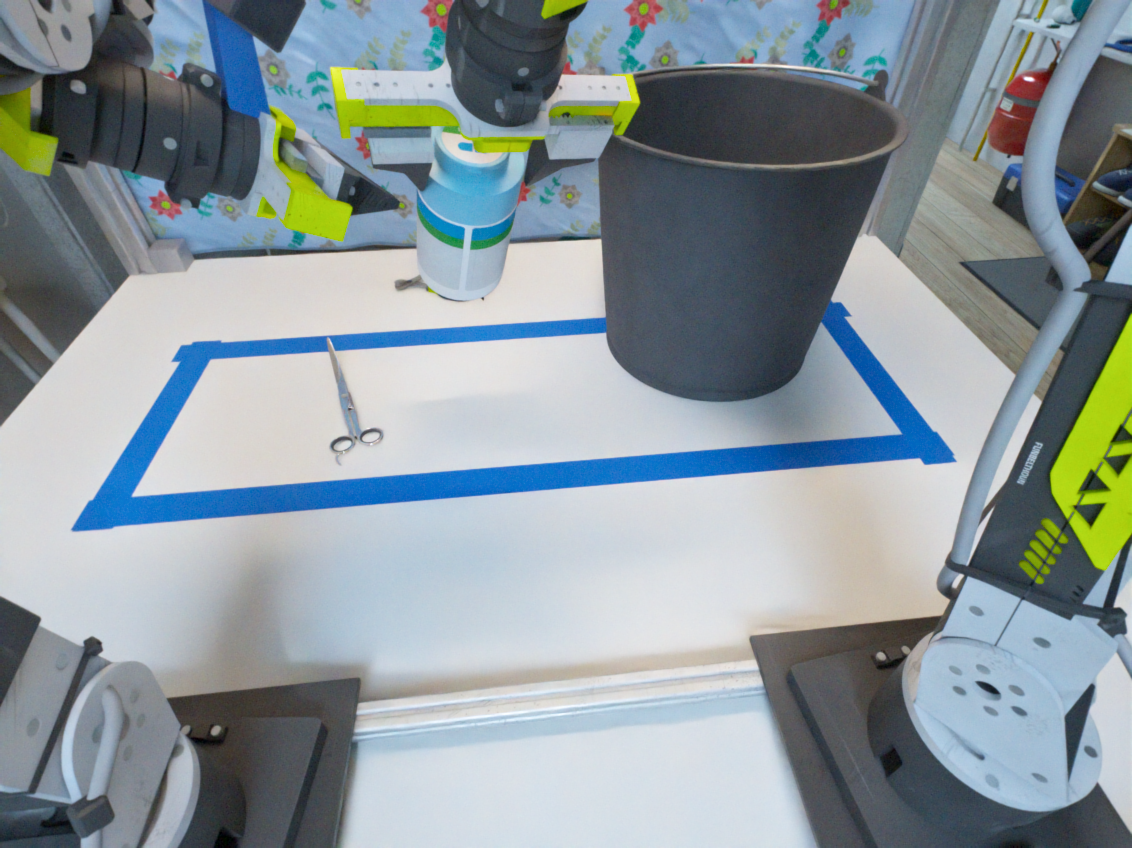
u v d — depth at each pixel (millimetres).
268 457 604
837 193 497
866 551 523
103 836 252
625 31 756
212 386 684
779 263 533
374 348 736
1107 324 175
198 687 437
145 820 278
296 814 348
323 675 444
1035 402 665
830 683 399
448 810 381
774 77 659
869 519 548
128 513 552
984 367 710
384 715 407
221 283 847
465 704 412
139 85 314
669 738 412
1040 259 2374
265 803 348
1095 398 186
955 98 1385
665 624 473
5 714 217
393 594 492
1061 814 344
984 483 217
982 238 2516
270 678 442
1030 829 339
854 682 399
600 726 418
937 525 543
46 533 536
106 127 308
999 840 335
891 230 1607
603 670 447
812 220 507
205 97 332
